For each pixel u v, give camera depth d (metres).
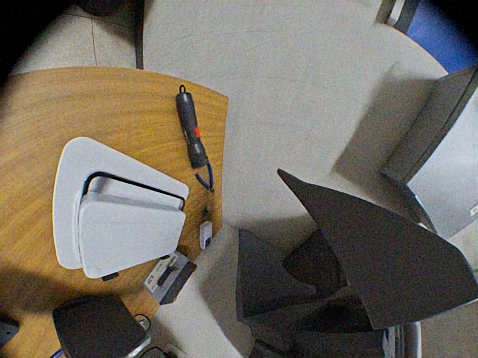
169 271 0.199
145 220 0.111
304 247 0.381
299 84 0.112
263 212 0.449
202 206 0.341
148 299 0.208
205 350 0.221
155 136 0.100
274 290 0.080
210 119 0.172
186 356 0.186
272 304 0.072
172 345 0.193
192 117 0.115
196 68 0.108
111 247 0.067
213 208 0.420
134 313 0.152
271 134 0.230
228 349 0.243
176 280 0.212
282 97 0.149
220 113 0.181
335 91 0.092
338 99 0.103
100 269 0.052
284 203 0.375
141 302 0.180
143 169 0.102
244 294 0.068
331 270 0.186
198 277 0.403
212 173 0.292
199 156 0.180
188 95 0.081
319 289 0.190
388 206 0.185
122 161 0.067
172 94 0.073
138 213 0.096
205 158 0.196
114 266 0.072
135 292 0.159
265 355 0.181
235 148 0.298
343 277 0.146
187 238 0.333
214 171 0.307
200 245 0.440
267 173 0.322
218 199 0.424
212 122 0.183
